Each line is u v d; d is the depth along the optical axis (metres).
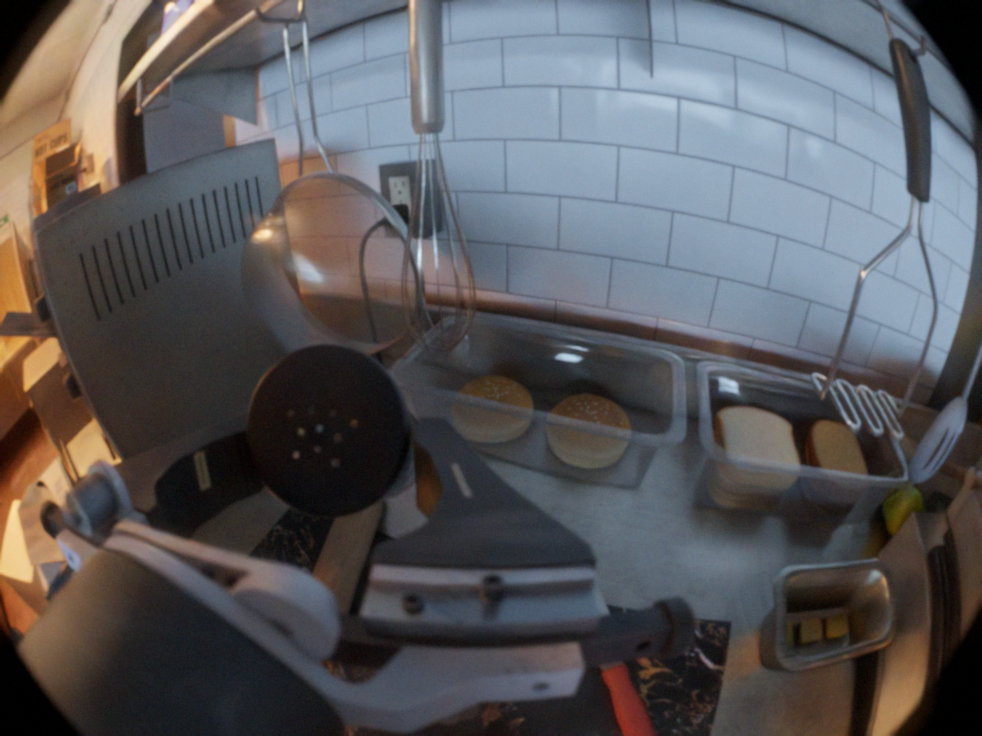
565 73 0.405
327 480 0.117
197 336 0.357
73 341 0.204
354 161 0.585
